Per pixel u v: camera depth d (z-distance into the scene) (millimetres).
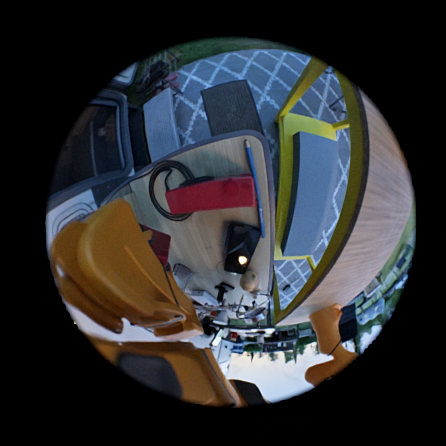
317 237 660
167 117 434
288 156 547
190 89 455
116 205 52
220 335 735
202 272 291
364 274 181
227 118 586
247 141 130
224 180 103
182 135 677
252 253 209
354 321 573
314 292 229
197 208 121
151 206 210
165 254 138
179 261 285
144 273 69
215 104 531
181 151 150
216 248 236
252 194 106
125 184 189
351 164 114
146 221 234
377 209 95
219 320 380
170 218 217
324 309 299
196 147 145
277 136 606
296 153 488
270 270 248
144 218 231
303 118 402
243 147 139
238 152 143
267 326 668
